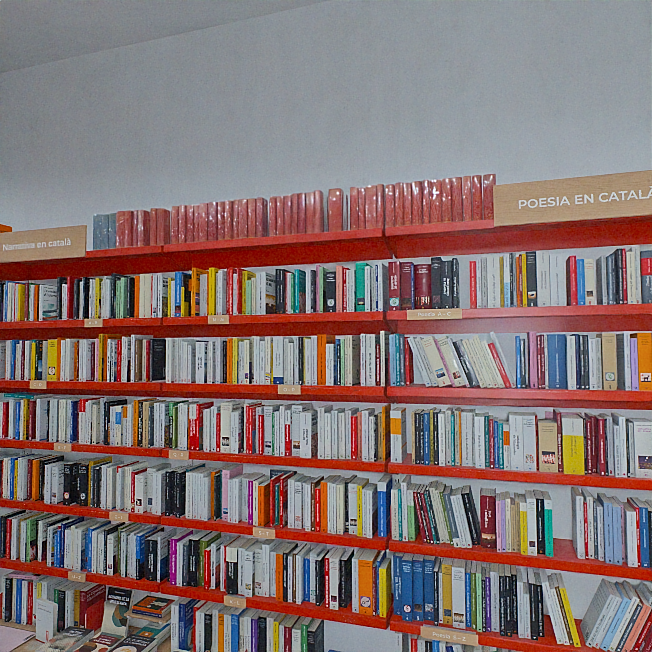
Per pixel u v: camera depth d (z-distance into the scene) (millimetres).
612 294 1860
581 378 1878
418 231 2061
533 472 1900
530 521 1909
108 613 2584
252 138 2585
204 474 2342
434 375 2060
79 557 2509
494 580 1958
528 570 2011
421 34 2348
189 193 2682
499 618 1925
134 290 2524
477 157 2248
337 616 2091
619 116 2086
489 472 1939
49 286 2702
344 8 2467
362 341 2127
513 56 2221
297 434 2224
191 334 2624
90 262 2837
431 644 2045
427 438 2038
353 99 2433
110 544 2462
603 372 1861
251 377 2308
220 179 2630
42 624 2507
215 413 2333
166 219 2479
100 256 2530
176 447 2390
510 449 1945
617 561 1818
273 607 2176
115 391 2749
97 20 2631
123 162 2818
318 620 2288
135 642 2362
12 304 2727
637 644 1809
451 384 2193
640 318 2018
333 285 2205
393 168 2359
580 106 2132
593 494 2053
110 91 2867
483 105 2250
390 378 2111
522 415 1963
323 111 2476
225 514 2310
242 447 2298
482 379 1980
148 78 2793
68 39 2790
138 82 2812
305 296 2307
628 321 2030
